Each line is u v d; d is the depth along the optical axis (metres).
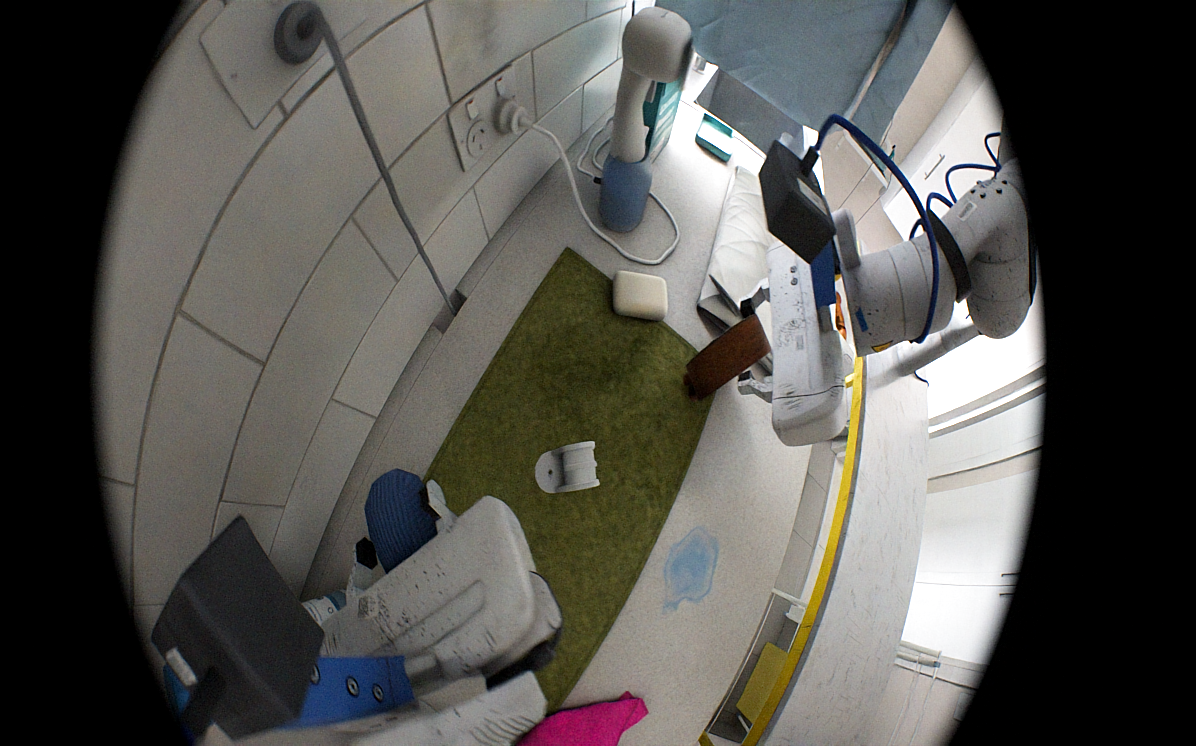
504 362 0.369
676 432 0.343
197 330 0.077
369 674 0.071
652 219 0.445
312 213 0.154
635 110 0.291
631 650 0.271
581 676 0.262
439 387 0.363
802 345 0.191
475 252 0.408
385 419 0.349
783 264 0.237
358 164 0.176
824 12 0.167
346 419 0.287
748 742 0.216
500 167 0.359
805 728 0.182
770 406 0.355
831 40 0.188
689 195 0.467
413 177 0.241
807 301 0.200
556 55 0.316
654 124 0.384
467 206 0.342
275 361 0.164
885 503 0.277
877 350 0.135
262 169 0.095
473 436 0.342
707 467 0.334
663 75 0.214
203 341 0.085
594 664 0.267
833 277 0.148
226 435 0.120
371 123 0.166
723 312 0.369
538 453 0.337
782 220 0.131
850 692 0.180
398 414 0.352
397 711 0.096
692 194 0.468
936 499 0.668
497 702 0.078
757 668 0.634
